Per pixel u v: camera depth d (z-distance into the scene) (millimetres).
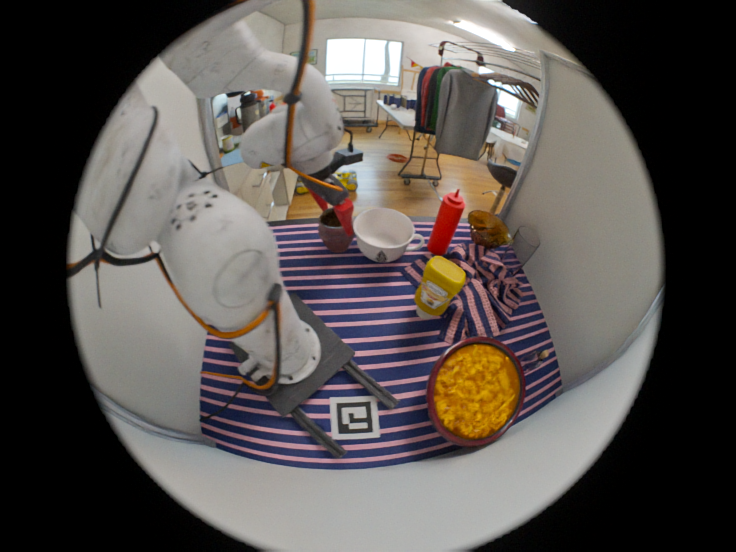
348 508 99
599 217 235
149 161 52
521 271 550
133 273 174
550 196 401
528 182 479
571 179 305
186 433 189
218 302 127
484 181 2827
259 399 325
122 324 130
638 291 93
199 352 345
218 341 384
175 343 269
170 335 258
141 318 184
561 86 153
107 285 102
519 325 441
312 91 157
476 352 329
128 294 157
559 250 396
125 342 128
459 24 1167
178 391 233
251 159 235
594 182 223
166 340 243
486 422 249
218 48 54
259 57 103
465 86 1034
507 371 304
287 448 272
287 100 146
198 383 309
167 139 62
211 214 116
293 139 218
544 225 445
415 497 114
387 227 577
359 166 2731
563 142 285
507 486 63
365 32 2244
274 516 54
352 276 510
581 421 79
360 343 413
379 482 181
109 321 96
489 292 474
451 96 1103
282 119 206
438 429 246
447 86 1044
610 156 119
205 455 156
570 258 356
